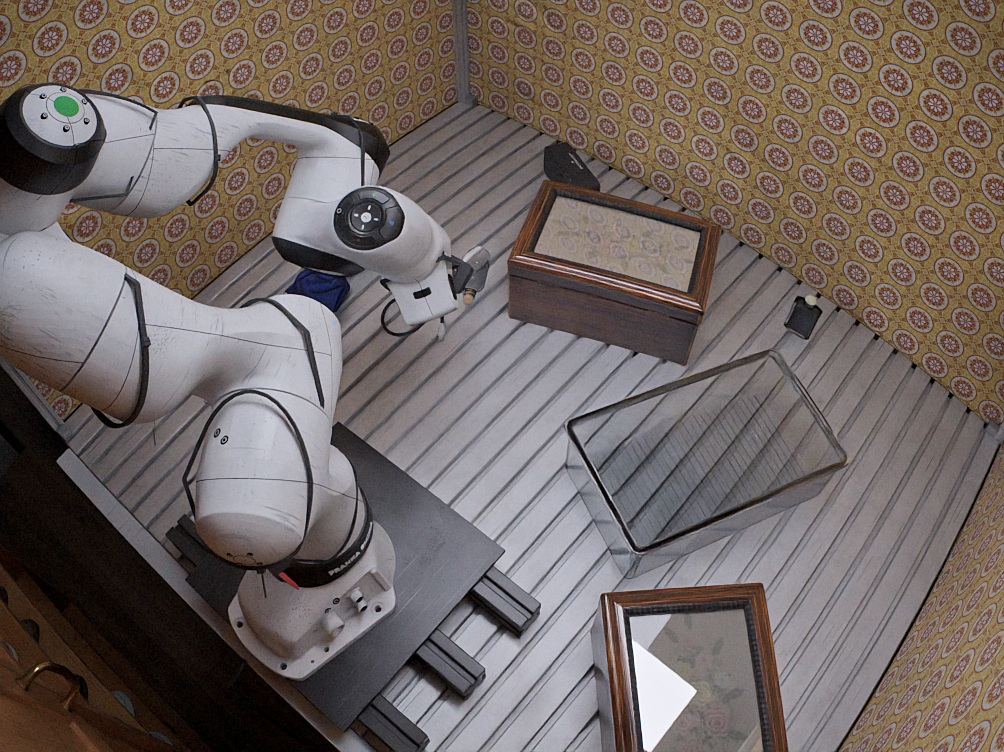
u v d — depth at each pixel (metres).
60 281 0.472
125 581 2.016
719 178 1.151
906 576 1.035
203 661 1.944
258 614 0.905
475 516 1.068
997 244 0.855
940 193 0.866
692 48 0.955
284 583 0.881
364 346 1.175
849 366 1.151
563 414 1.117
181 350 0.553
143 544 1.064
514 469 1.089
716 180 1.159
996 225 0.832
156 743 1.244
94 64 0.728
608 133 1.228
